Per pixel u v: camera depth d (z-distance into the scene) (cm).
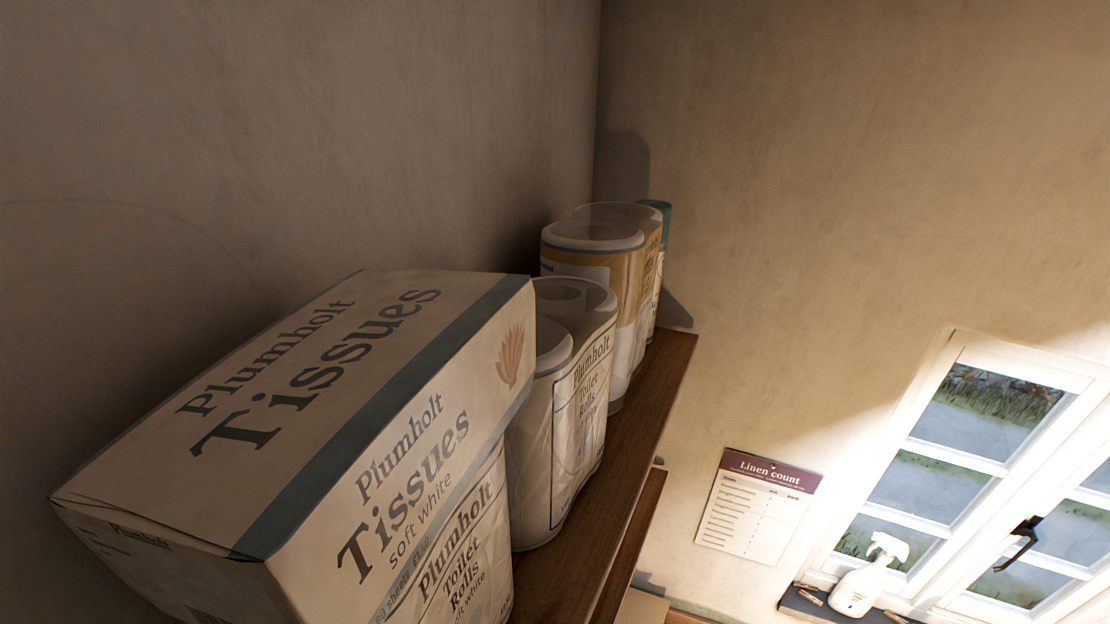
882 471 94.9
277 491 14.0
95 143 16.2
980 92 43.5
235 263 24.1
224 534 13.0
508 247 52.1
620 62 55.1
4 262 15.1
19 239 15.3
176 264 21.2
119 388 20.9
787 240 64.1
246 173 22.5
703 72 52.7
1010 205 49.5
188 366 23.9
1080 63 38.5
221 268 23.5
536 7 39.3
